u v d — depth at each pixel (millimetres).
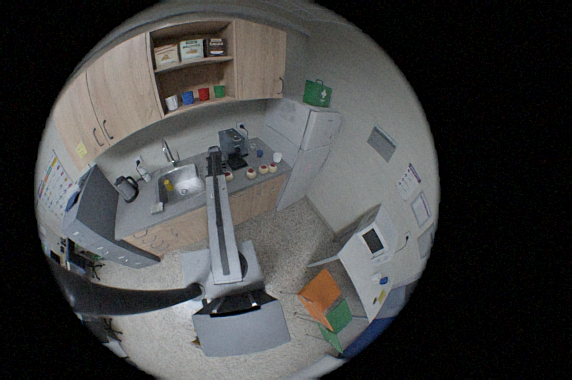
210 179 584
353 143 872
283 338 156
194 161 1175
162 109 556
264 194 1302
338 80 636
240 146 1004
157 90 456
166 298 190
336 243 1429
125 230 732
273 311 219
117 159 816
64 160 322
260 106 1143
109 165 791
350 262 660
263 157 1185
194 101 723
